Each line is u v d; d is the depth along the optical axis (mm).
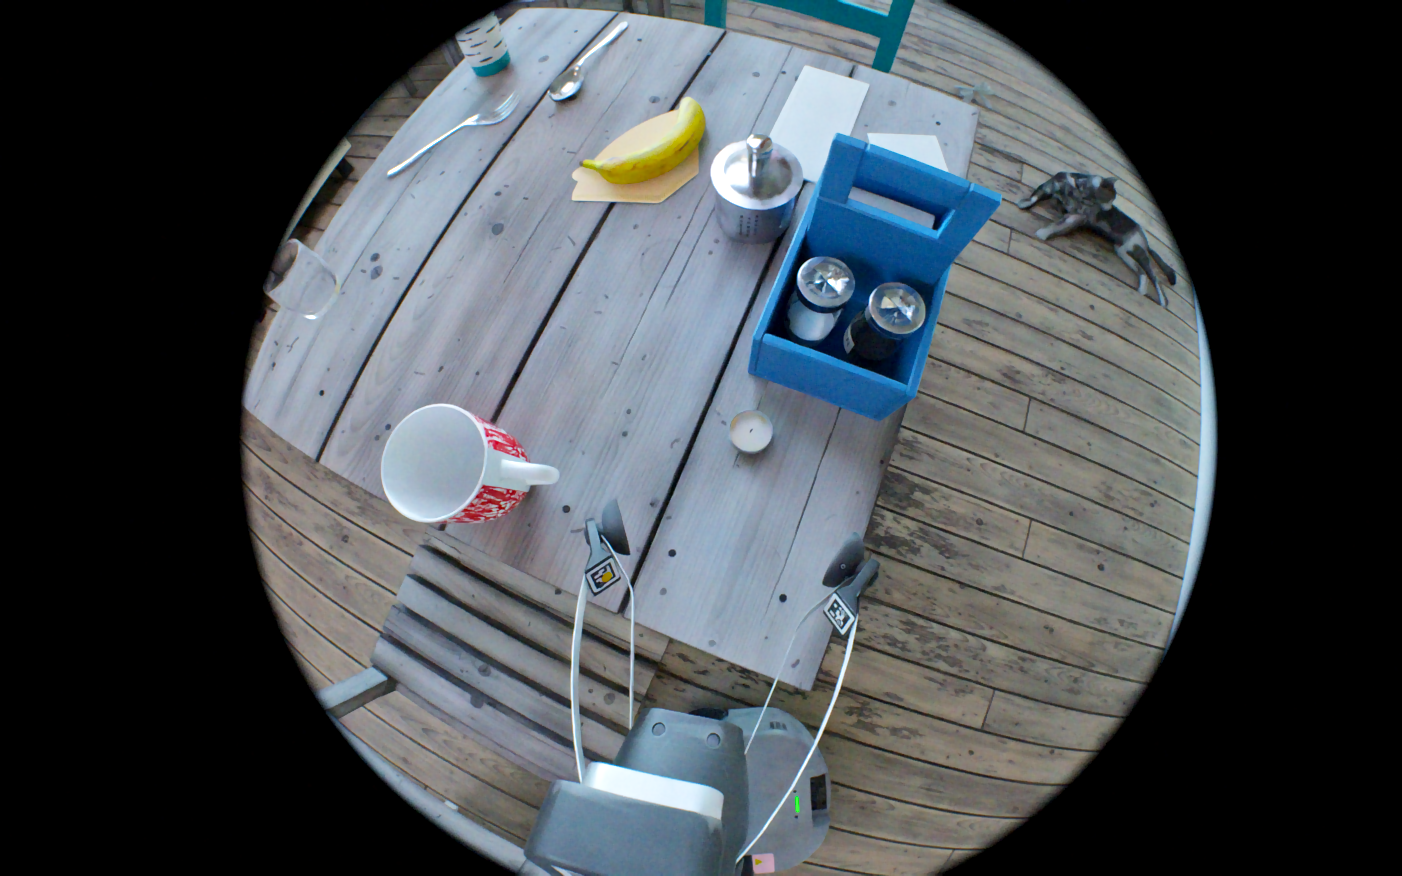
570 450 373
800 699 1014
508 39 497
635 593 347
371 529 1085
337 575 1055
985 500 1127
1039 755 974
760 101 465
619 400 384
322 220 1315
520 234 420
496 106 463
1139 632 1042
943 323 1237
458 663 603
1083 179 1162
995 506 1121
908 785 965
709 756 169
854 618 228
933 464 1145
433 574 630
